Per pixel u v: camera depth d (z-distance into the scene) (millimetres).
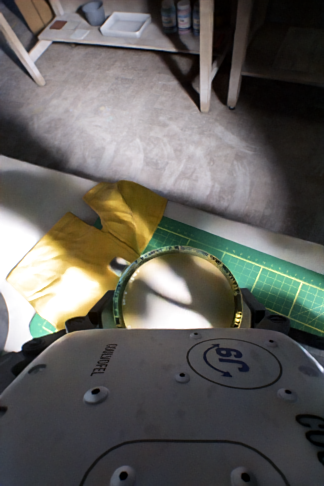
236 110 1532
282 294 286
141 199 353
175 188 1400
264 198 1302
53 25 1745
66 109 1760
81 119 1700
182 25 1448
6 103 1890
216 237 321
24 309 329
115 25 1637
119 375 66
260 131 1452
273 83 1567
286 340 86
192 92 1638
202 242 321
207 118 1542
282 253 305
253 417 51
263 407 54
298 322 273
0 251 366
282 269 296
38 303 323
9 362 101
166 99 1649
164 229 335
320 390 60
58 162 1594
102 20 1648
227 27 1468
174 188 1401
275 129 1442
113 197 334
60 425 51
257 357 74
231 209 1308
